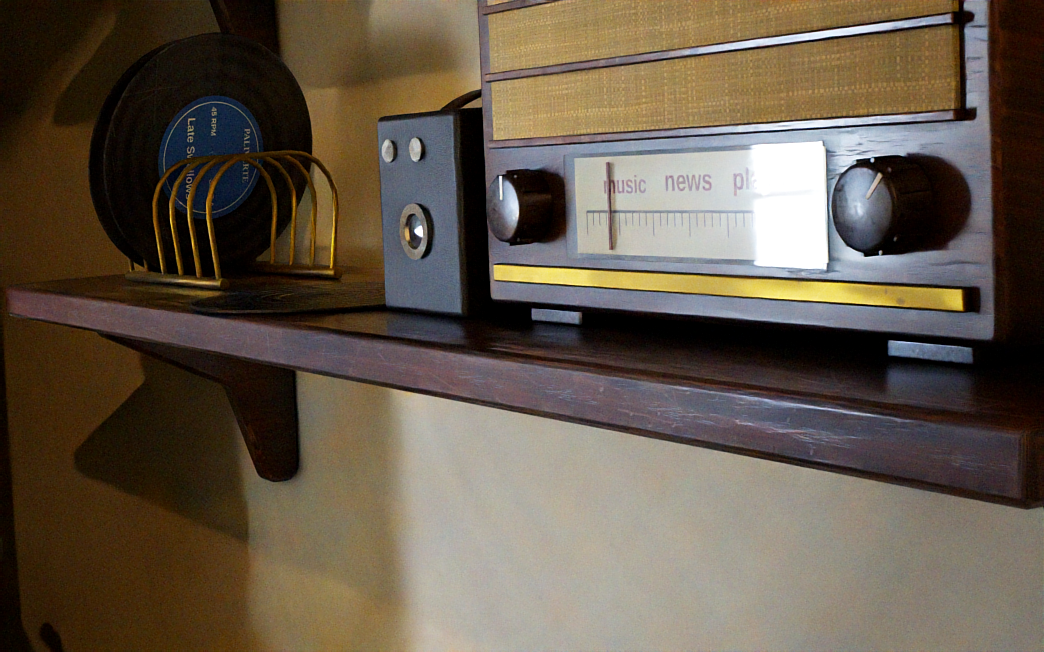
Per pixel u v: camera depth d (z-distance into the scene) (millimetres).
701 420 583
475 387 714
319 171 1326
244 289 1119
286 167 1256
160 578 1716
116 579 1837
